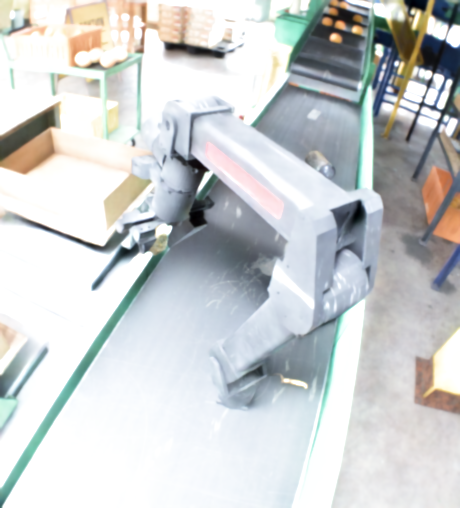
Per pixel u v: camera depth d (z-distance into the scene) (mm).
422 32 2725
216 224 935
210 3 7412
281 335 378
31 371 826
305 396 629
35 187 981
